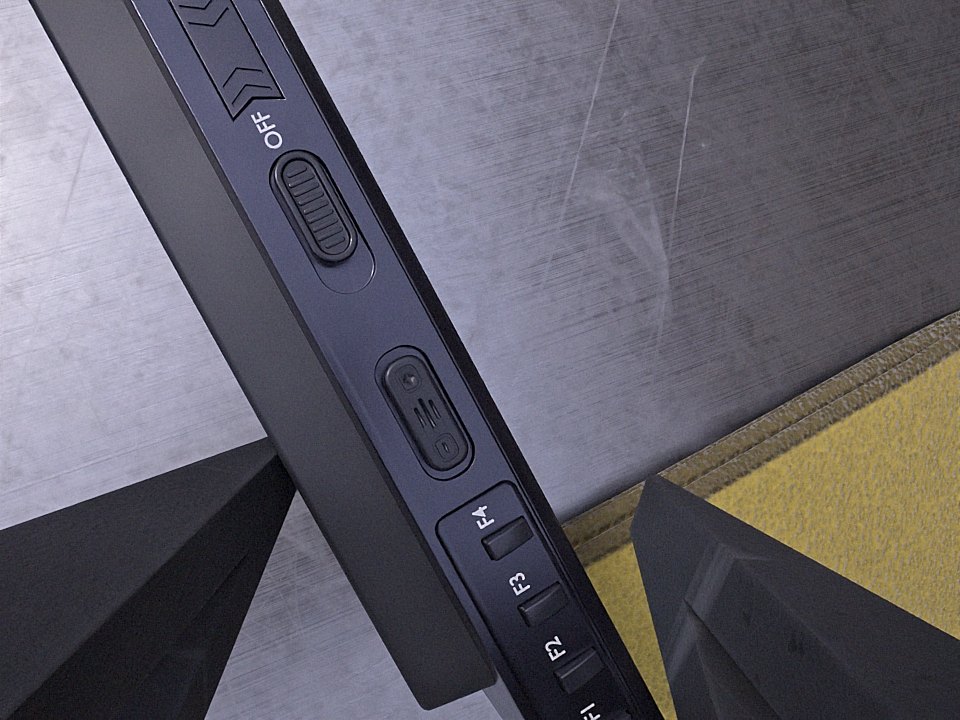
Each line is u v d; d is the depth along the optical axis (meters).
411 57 0.172
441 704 0.091
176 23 0.075
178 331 0.156
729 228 0.189
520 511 0.081
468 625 0.083
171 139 0.085
